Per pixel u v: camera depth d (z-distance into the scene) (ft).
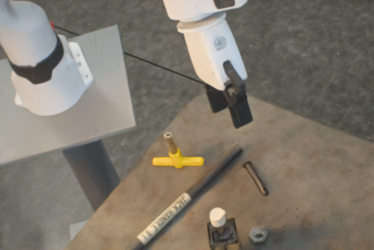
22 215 7.862
